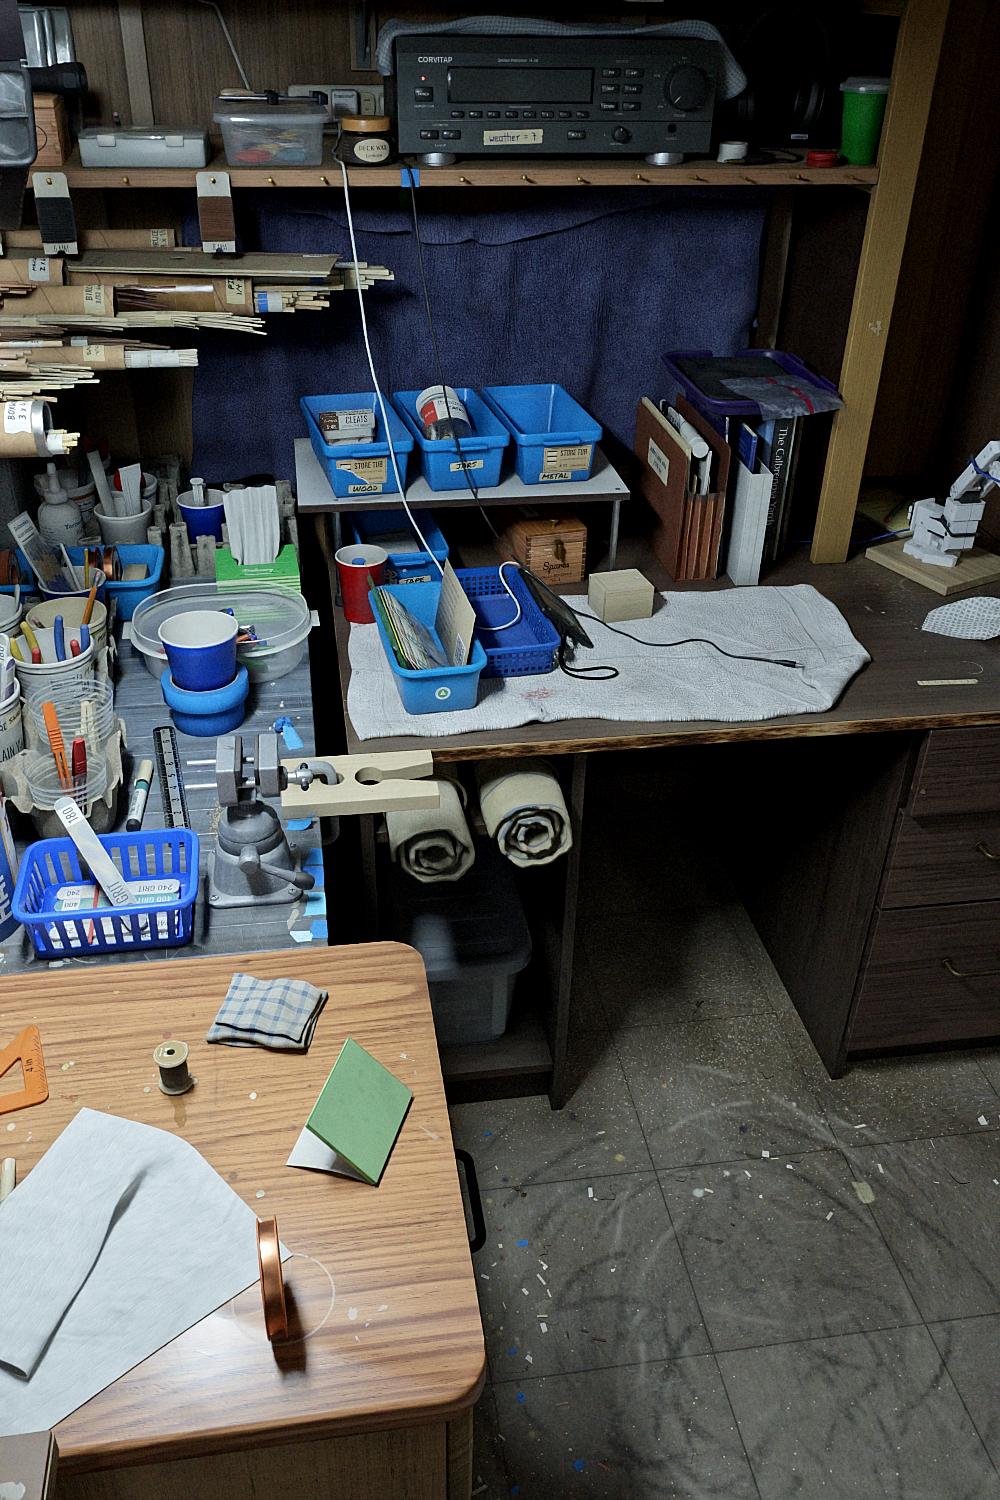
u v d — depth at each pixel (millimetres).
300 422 2059
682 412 2129
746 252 2040
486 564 2063
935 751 1708
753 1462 1565
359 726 1609
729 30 1850
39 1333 829
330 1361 830
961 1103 2065
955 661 1804
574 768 1674
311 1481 857
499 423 1883
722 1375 1660
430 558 1898
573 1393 1636
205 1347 837
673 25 1675
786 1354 1687
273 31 1893
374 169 1662
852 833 1951
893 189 1776
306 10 1885
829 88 1789
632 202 1975
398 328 2049
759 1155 1968
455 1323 855
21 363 1363
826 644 1832
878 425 2401
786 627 1872
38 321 1490
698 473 1972
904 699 1708
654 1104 2052
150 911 1138
